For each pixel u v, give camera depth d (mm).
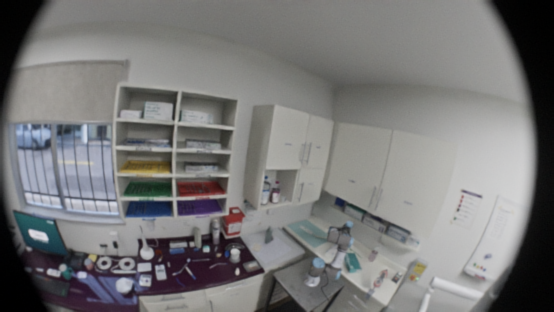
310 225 1836
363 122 1502
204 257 1066
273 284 1046
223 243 1280
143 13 564
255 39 979
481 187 519
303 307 759
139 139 832
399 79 1016
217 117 1158
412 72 817
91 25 459
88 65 545
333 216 1758
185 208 975
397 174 955
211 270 958
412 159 864
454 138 751
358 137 1245
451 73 555
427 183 758
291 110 1131
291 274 1050
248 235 1523
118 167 672
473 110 583
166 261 908
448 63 495
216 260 1067
